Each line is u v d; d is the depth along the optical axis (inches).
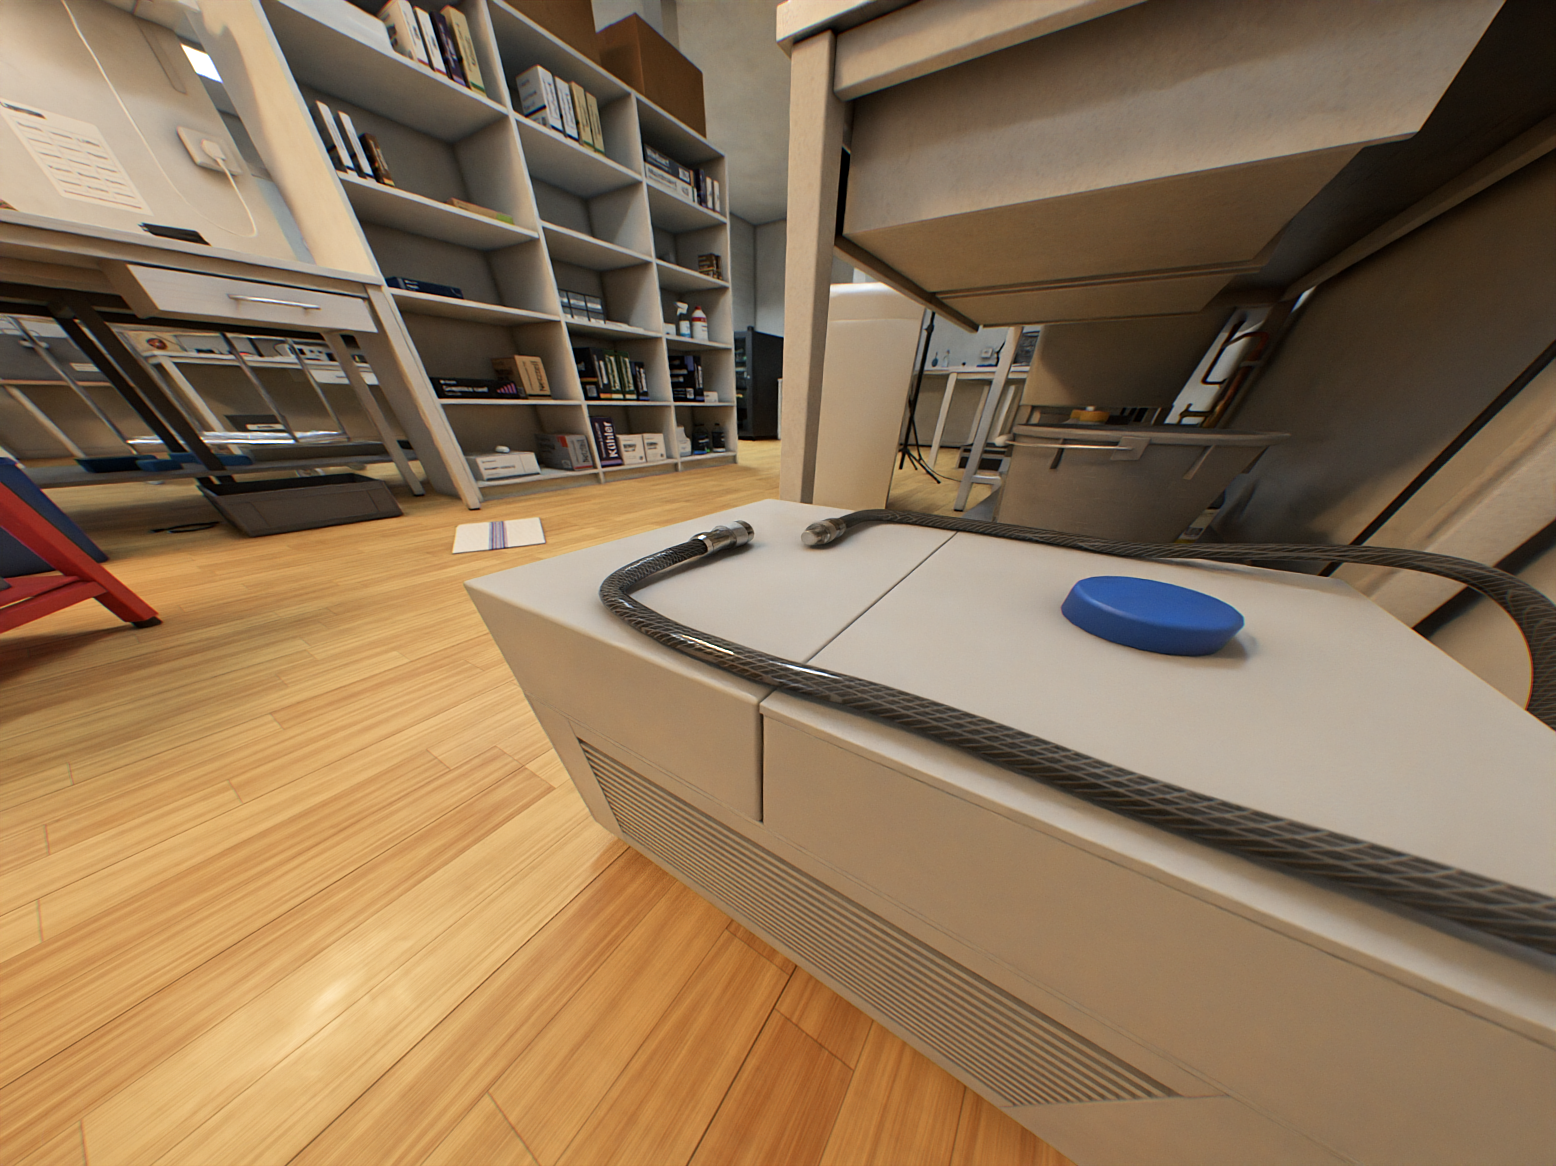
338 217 50.05
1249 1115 4.98
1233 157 13.35
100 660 28.22
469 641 31.21
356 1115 10.61
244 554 47.11
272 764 20.57
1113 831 4.00
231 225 51.17
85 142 42.85
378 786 19.52
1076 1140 8.39
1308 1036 3.86
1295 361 39.07
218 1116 10.55
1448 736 5.26
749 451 153.46
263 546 49.67
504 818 18.15
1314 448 28.84
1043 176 15.54
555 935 14.23
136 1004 12.45
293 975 13.14
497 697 25.45
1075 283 26.54
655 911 14.95
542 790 19.48
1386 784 4.56
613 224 79.74
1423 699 5.94
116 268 40.44
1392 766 4.80
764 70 93.79
